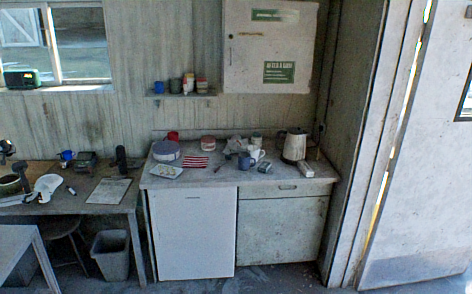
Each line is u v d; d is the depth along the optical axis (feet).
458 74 4.947
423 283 7.276
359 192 5.987
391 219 6.161
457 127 5.419
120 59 6.705
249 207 6.631
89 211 5.796
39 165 7.186
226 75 6.375
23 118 6.997
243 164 6.307
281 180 6.103
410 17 4.575
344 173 6.115
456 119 5.318
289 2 5.890
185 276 7.084
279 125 7.836
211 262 6.976
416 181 5.822
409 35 4.697
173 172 6.076
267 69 6.415
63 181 6.631
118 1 6.199
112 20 6.342
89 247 8.098
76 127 7.247
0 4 6.254
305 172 6.208
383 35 4.715
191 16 6.497
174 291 6.977
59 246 8.059
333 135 6.745
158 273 6.962
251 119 7.679
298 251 7.380
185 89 6.609
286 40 6.201
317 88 7.523
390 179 5.749
